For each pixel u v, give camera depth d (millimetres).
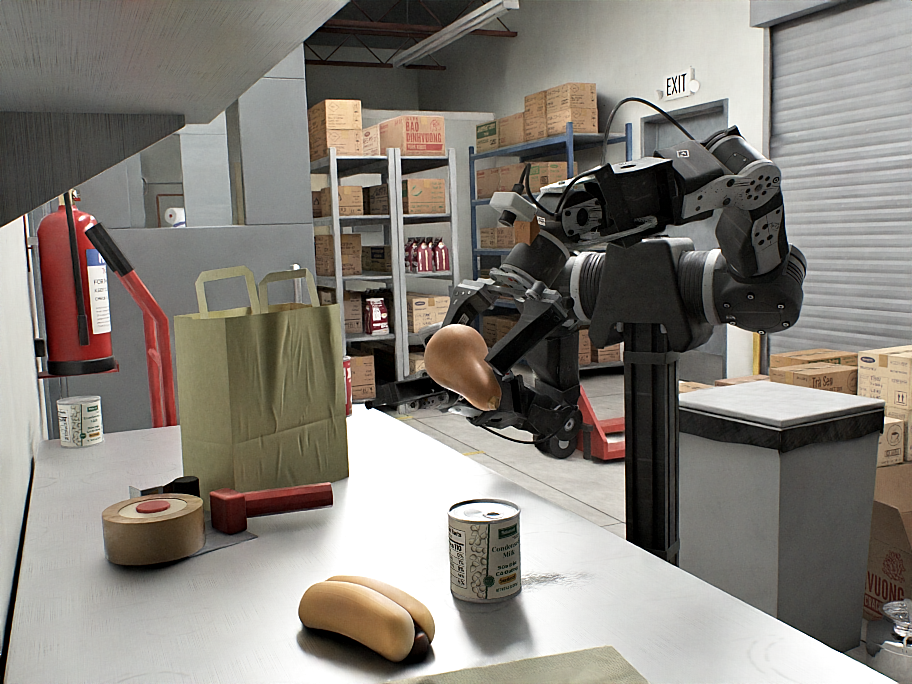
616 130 7413
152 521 969
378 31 10132
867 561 2581
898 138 4890
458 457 1410
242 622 828
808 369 4381
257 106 2545
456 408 1266
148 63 703
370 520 1112
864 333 5180
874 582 2740
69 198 2033
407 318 6392
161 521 971
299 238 2633
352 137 6178
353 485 1272
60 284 2049
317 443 1259
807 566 2446
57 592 915
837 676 692
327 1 537
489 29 9392
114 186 2414
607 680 697
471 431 5627
